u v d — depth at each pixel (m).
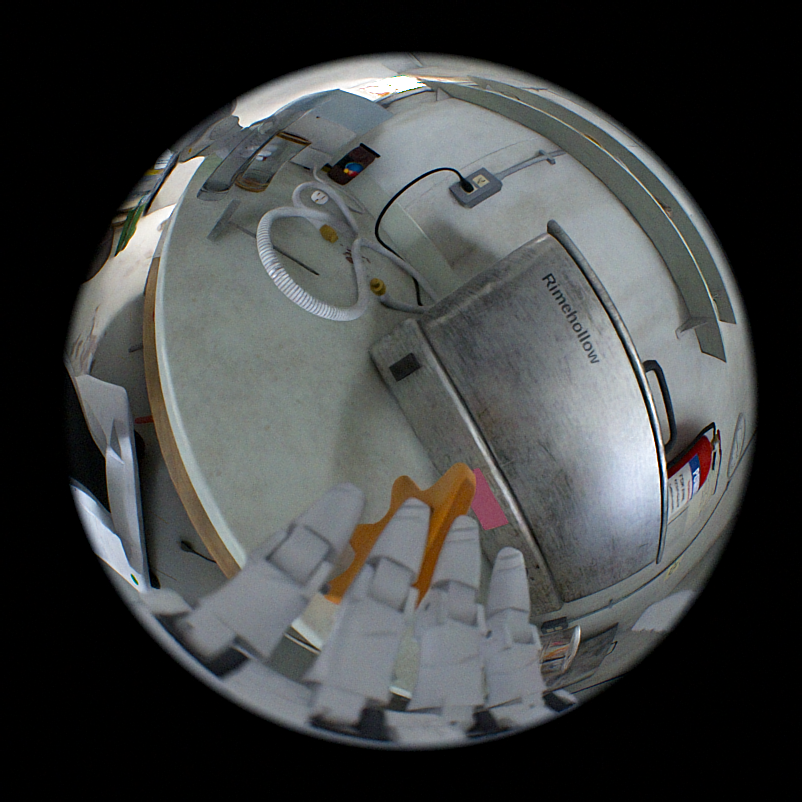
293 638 0.334
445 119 0.434
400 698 0.568
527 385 0.204
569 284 0.168
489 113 0.353
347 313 0.266
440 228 0.578
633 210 0.285
